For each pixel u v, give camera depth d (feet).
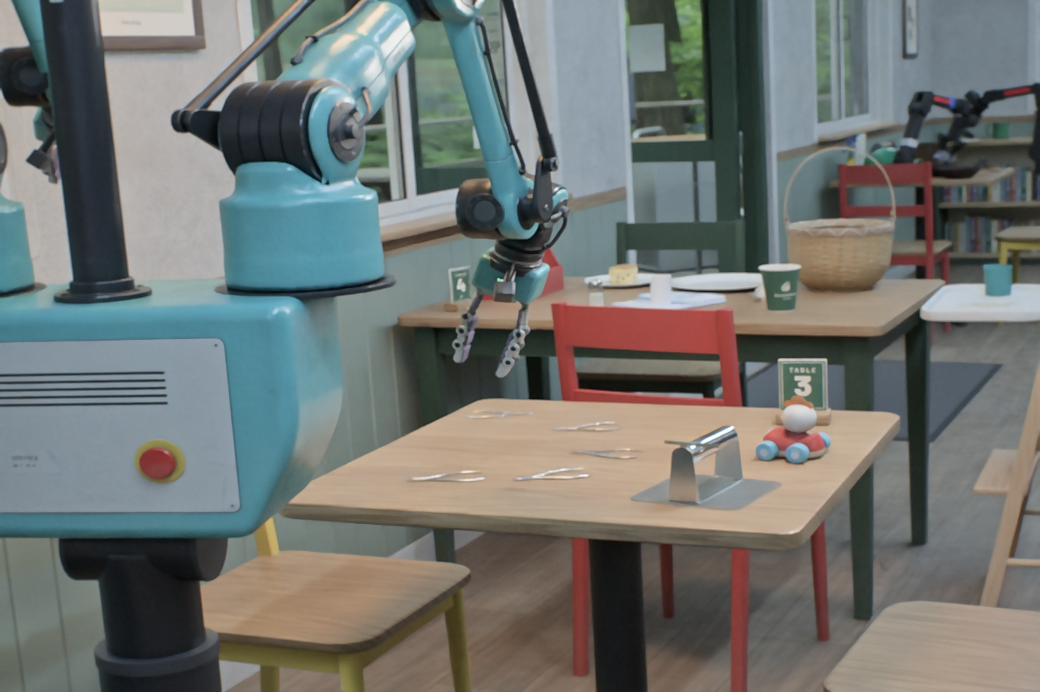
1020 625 7.775
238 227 5.060
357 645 8.016
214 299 5.008
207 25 10.684
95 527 5.084
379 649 8.330
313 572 9.142
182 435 4.964
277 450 4.932
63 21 4.925
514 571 13.457
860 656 7.472
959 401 19.103
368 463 7.902
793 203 23.259
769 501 6.890
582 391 10.648
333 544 12.313
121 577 5.334
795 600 12.408
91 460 5.031
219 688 5.560
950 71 31.546
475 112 6.191
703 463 7.597
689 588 12.810
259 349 4.868
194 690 5.434
